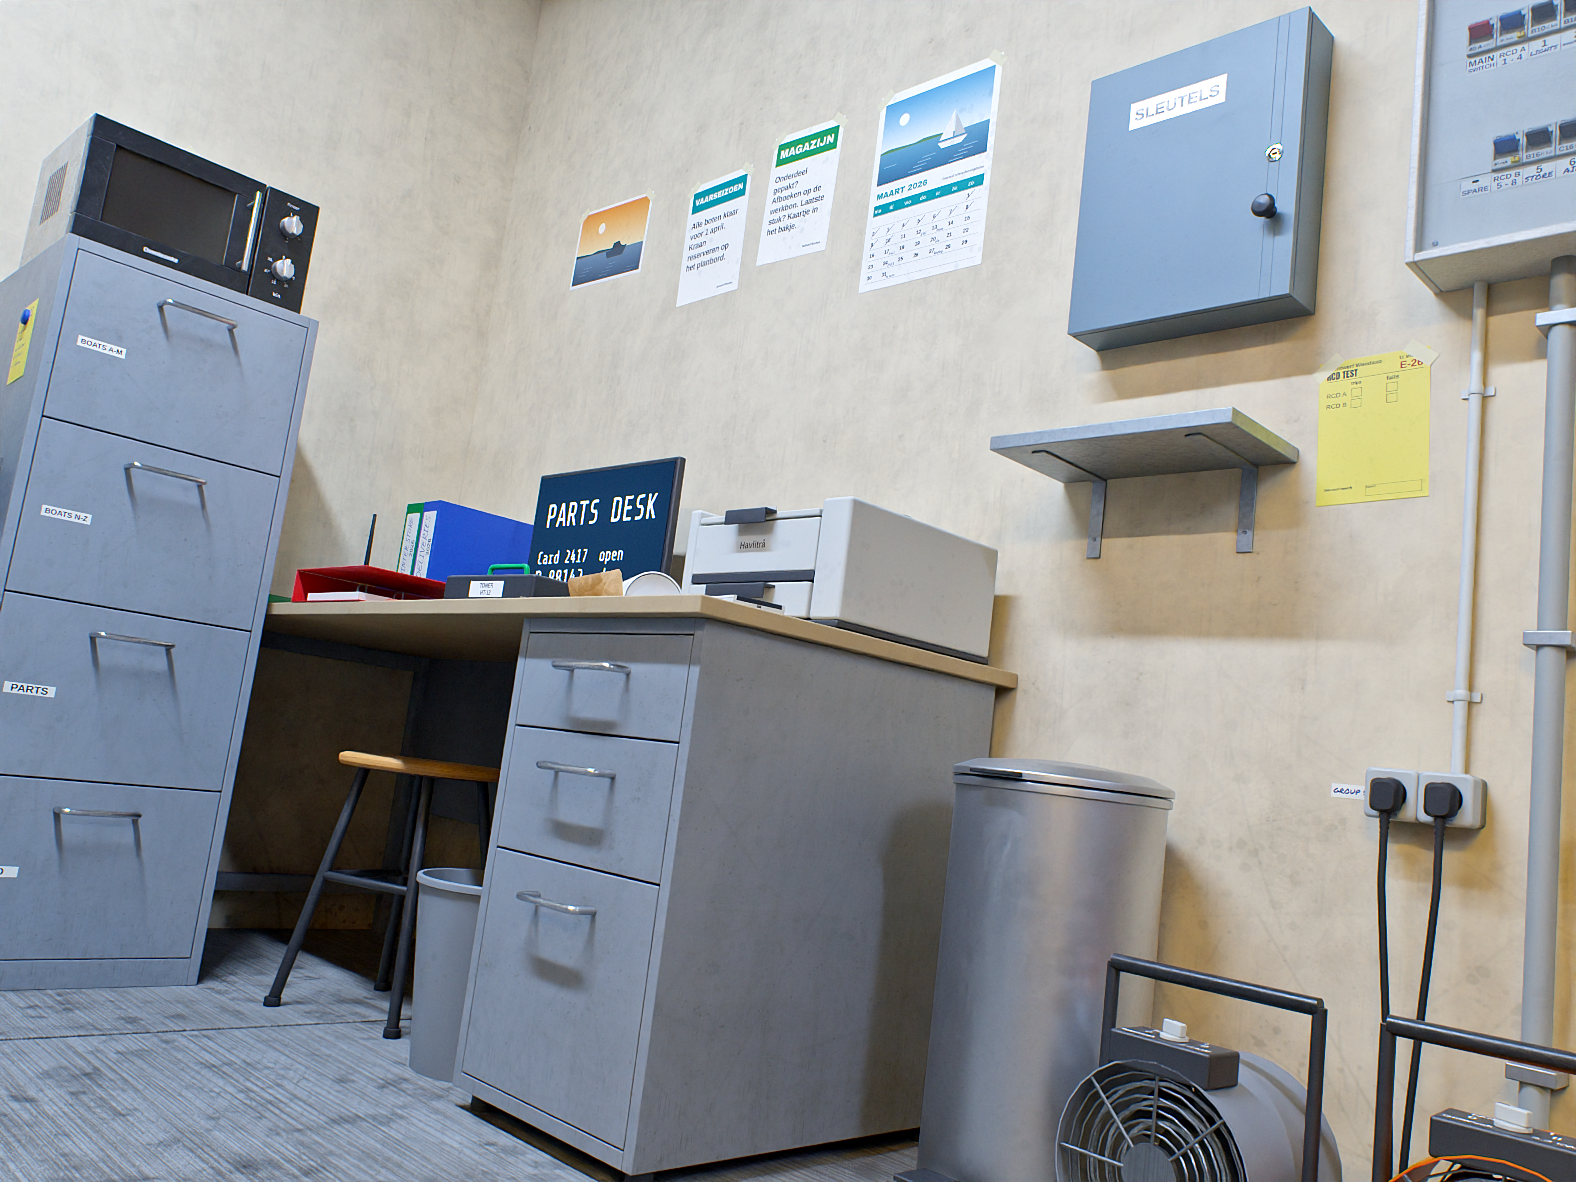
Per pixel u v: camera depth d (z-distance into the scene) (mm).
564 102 3481
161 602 2337
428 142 3423
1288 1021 1661
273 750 3102
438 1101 1825
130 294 2307
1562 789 1491
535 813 1793
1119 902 1600
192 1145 1517
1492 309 1650
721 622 1630
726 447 2704
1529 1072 1415
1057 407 2111
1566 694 1507
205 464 2396
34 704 2188
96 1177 1380
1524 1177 1068
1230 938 1736
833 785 1775
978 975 1619
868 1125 1817
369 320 3295
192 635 2375
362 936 3145
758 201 2787
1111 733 1925
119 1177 1389
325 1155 1541
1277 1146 1285
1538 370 1597
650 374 2951
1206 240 1868
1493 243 1555
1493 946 1511
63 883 2216
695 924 1592
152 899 2319
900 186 2477
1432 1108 1524
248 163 3079
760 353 2683
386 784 3311
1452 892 1553
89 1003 2136
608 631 1753
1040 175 2233
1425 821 1540
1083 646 1988
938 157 2419
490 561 3012
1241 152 1854
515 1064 1715
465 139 3504
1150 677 1896
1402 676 1642
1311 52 1825
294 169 3160
